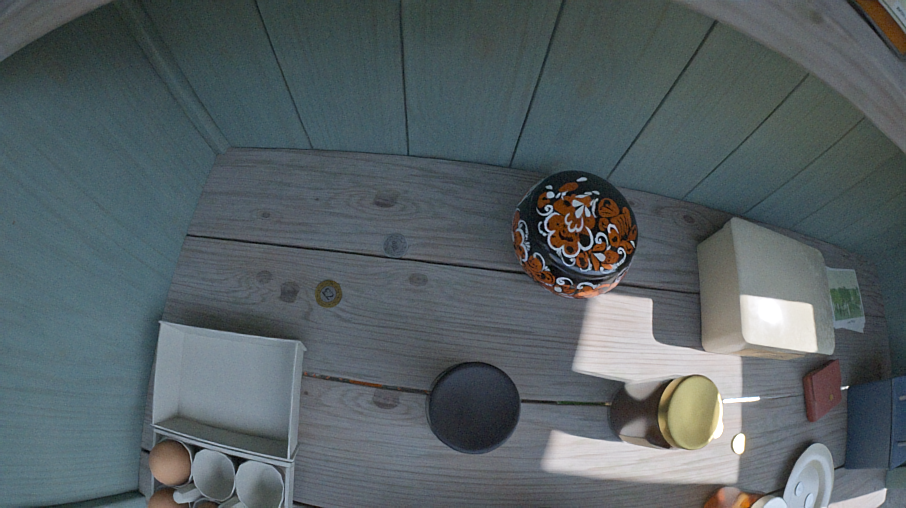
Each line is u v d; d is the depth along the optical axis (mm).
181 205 364
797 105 224
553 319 360
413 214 394
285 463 273
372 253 380
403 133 387
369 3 235
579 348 351
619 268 305
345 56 288
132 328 296
